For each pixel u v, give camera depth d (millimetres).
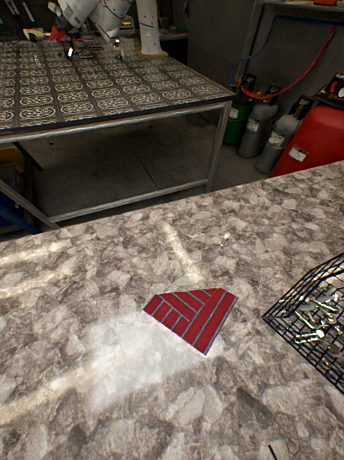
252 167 1966
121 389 414
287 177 843
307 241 633
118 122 897
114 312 506
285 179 834
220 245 613
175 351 450
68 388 418
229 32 1789
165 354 447
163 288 544
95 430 383
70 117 828
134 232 669
